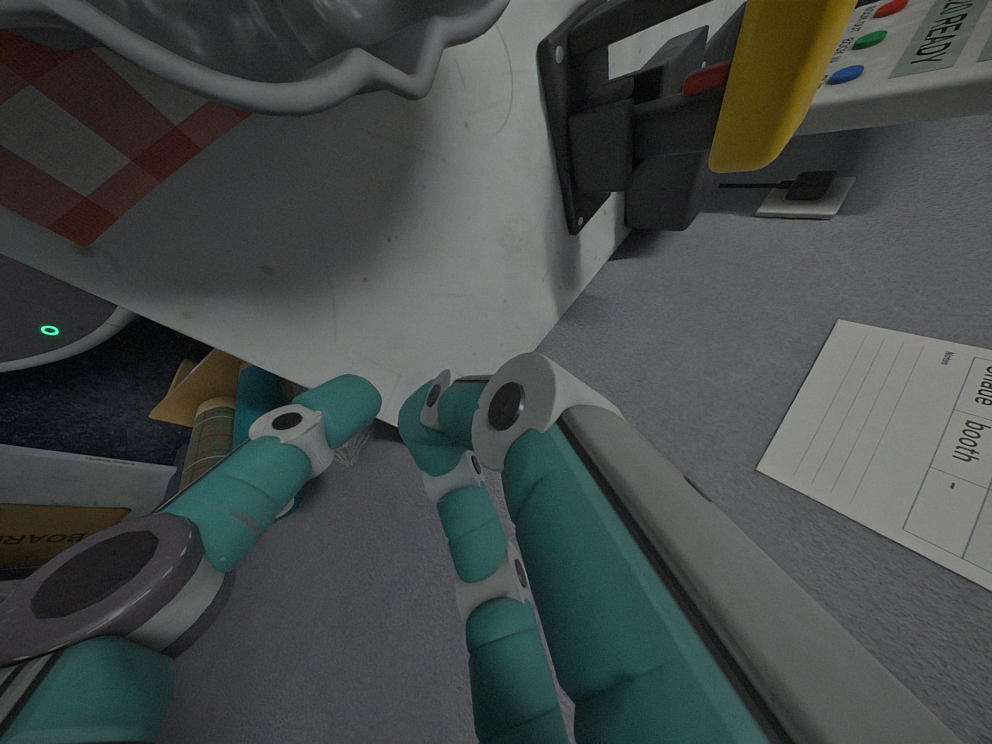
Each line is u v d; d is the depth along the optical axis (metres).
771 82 0.140
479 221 0.228
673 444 0.269
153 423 0.724
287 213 0.141
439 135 0.174
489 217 0.233
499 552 0.056
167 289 0.123
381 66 0.074
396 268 0.197
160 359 0.678
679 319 0.336
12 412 0.550
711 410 0.269
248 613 0.396
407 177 0.173
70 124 0.088
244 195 0.127
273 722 0.296
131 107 0.095
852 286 0.267
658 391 0.302
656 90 0.209
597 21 0.173
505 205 0.239
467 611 0.051
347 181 0.152
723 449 0.248
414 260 0.204
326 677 0.297
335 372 0.201
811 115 0.275
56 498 0.570
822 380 0.239
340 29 0.109
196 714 0.344
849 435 0.212
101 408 0.642
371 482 0.425
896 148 0.321
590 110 0.210
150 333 0.645
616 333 0.367
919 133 0.317
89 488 0.601
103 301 0.446
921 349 0.218
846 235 0.295
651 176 0.323
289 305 0.161
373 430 0.489
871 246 0.278
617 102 0.195
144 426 0.714
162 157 0.105
